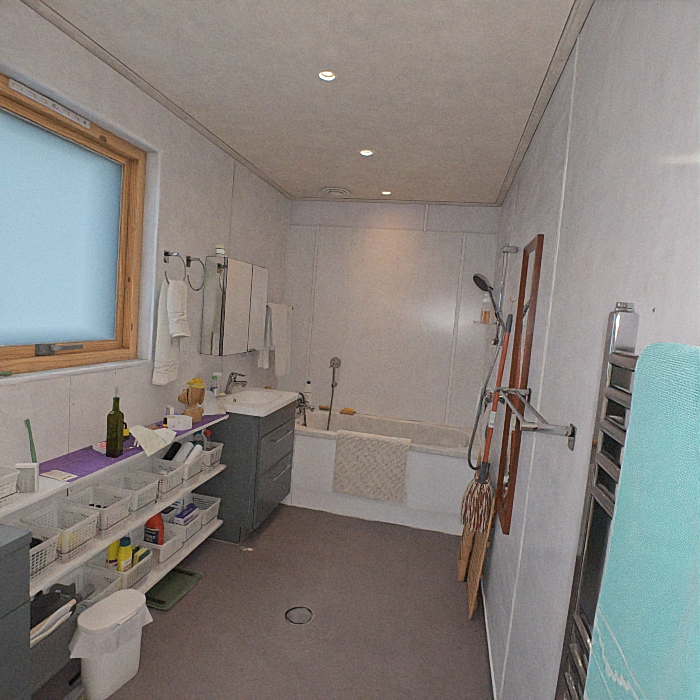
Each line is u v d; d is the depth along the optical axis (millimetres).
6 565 1028
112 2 1351
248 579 2266
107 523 1720
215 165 2546
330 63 1618
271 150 2597
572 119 1307
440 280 3500
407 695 1634
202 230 2485
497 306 2200
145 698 1522
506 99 1770
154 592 2064
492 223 3391
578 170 1189
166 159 2117
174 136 2157
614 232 871
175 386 2380
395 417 3645
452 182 2922
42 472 1510
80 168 1802
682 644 312
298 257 3734
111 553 1841
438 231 3481
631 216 791
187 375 2483
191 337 2485
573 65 1352
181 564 2337
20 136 1536
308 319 3749
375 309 3624
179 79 1821
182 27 1461
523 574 1361
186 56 1640
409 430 3548
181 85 1873
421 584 2345
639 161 775
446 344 3522
